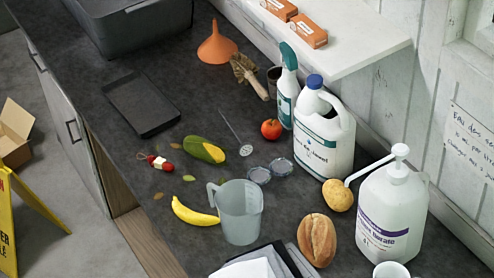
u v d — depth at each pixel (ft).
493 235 5.831
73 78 7.907
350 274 5.962
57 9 8.838
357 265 6.020
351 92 6.853
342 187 6.309
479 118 5.375
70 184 10.802
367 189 5.615
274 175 6.764
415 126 6.151
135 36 8.016
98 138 7.236
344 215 6.392
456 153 5.781
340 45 5.656
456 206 6.066
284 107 6.983
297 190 6.621
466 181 5.843
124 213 9.892
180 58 8.052
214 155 6.778
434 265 5.982
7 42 13.337
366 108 6.734
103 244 9.992
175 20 8.190
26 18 8.739
